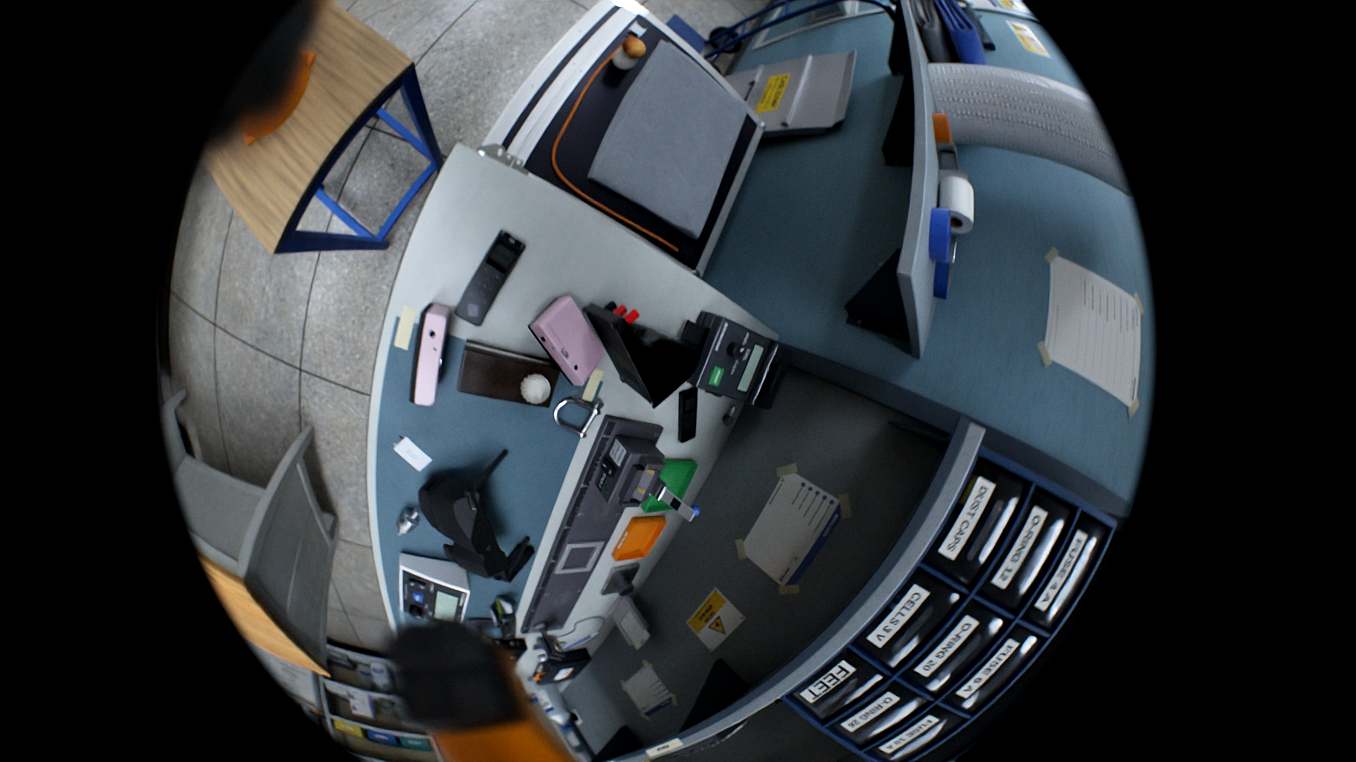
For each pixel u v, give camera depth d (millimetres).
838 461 461
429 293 280
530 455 410
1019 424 233
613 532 560
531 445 407
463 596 328
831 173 657
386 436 281
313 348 677
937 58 227
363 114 216
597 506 494
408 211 799
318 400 720
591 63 459
